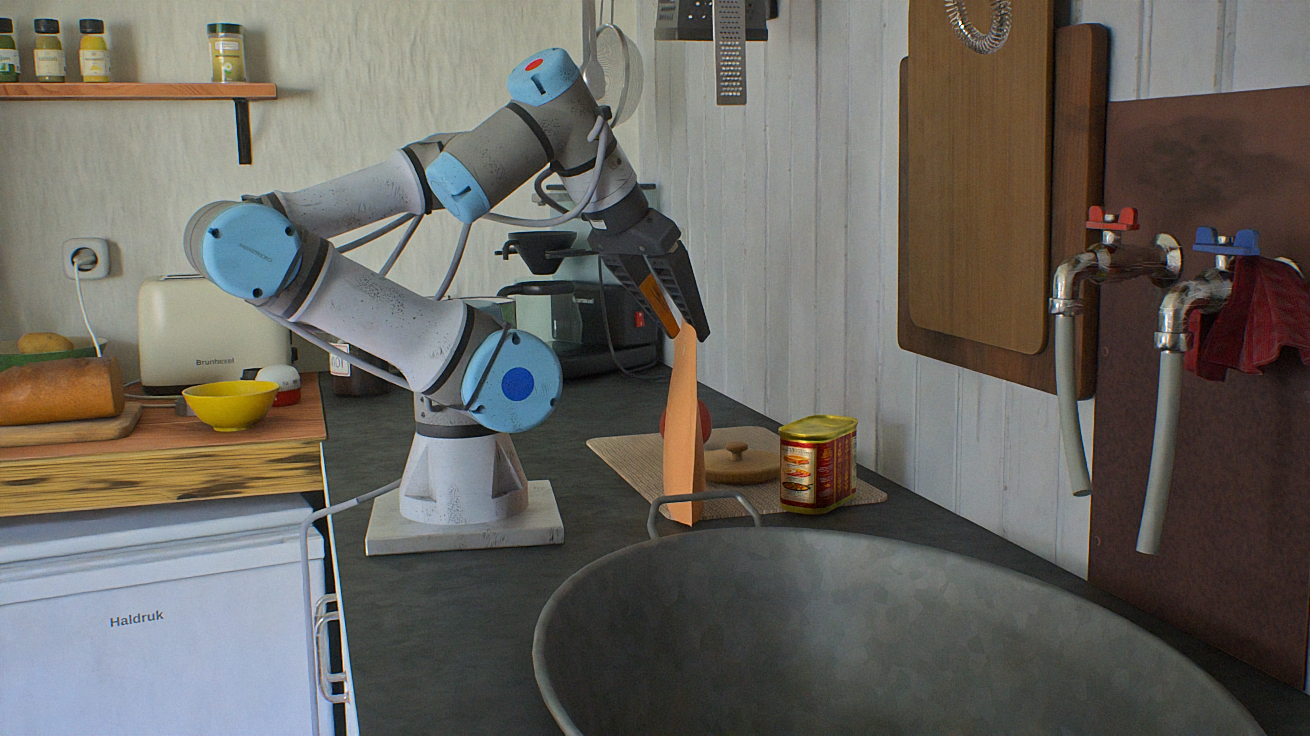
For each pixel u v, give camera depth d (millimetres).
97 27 1983
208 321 1991
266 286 991
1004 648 1014
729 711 1116
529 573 1112
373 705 844
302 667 1699
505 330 1078
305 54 2152
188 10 2090
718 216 1932
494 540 1183
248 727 1679
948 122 1187
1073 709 939
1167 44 933
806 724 1115
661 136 2197
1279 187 831
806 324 1625
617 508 1316
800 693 1121
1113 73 995
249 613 1658
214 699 1654
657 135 2222
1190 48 910
